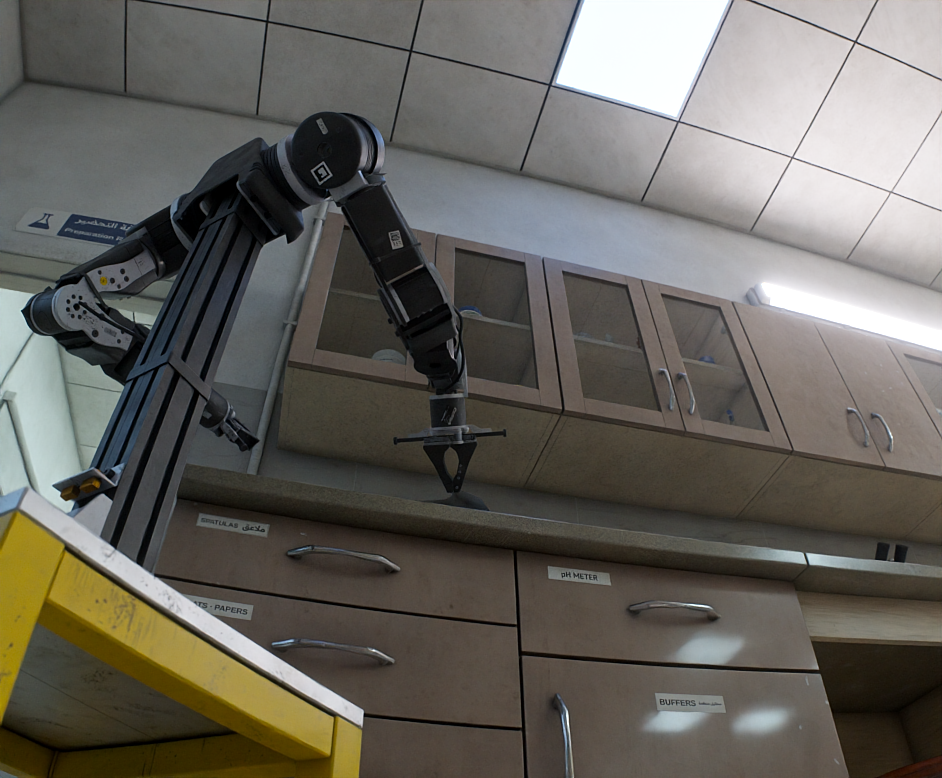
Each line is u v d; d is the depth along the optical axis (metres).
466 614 0.991
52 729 0.569
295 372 1.669
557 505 1.965
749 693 1.003
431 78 2.968
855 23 2.738
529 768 0.855
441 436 1.169
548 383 1.814
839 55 2.843
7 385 3.392
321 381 1.690
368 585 0.985
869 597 1.233
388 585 0.993
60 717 0.544
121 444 0.633
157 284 2.207
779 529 2.108
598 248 2.995
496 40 2.852
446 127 3.128
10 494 0.344
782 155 3.198
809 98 2.992
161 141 2.771
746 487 1.987
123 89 2.950
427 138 3.165
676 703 0.966
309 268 2.387
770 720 0.977
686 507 2.048
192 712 0.515
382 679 0.894
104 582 0.367
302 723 0.472
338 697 0.517
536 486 1.970
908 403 2.207
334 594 0.962
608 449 1.864
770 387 2.054
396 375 1.699
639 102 3.032
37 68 2.851
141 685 0.481
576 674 0.965
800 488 1.996
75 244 2.214
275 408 1.954
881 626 1.190
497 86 2.994
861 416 2.082
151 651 0.379
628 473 1.935
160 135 2.802
